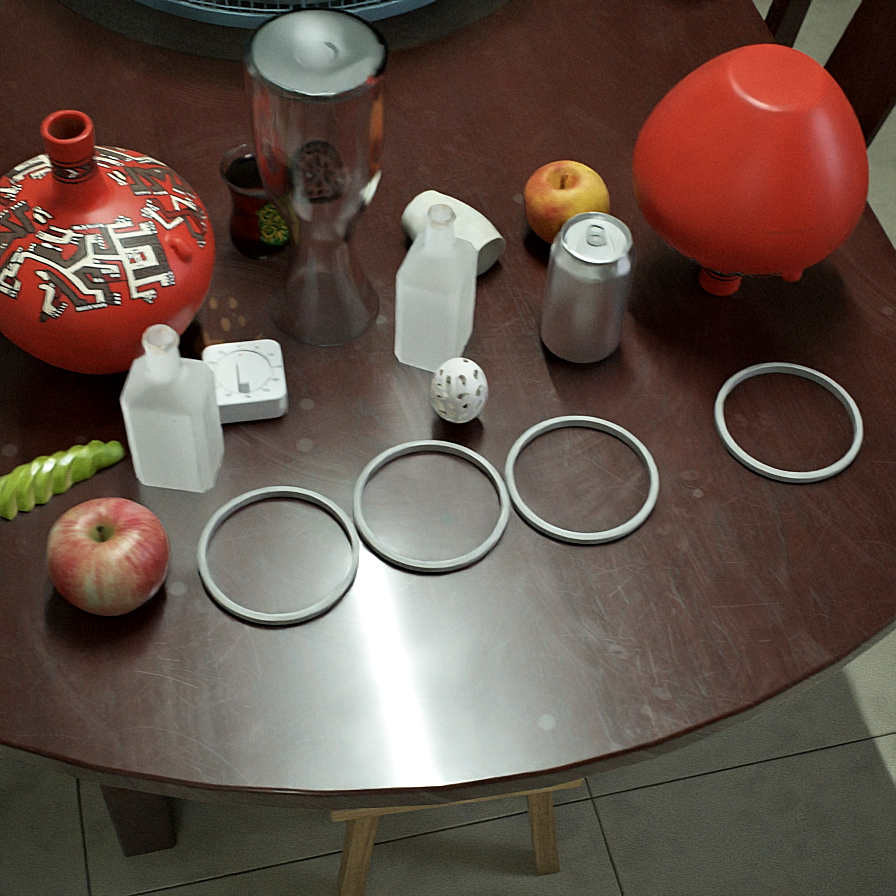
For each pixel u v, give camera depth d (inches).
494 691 41.43
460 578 43.57
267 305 49.57
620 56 58.05
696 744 73.59
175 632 42.10
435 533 44.47
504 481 45.71
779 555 44.53
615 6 59.91
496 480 45.31
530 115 55.77
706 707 41.41
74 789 70.80
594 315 46.37
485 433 46.78
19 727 40.17
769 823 71.29
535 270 51.04
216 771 39.66
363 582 43.35
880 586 44.03
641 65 57.78
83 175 42.10
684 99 44.95
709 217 44.52
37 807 70.19
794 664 42.34
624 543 44.54
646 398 47.90
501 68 57.31
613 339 47.88
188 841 69.52
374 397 47.44
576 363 48.65
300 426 46.63
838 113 44.03
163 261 43.16
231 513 44.58
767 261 45.07
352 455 46.05
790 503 45.68
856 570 44.32
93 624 42.14
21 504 44.06
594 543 44.42
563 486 45.69
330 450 46.13
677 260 51.62
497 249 50.38
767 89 43.61
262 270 50.50
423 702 41.14
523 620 42.82
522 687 41.54
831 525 45.26
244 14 55.34
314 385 47.63
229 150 53.94
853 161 44.66
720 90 43.88
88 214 42.90
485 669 41.83
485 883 68.95
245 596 42.90
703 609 43.30
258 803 40.00
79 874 68.36
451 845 69.97
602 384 48.17
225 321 49.05
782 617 43.25
